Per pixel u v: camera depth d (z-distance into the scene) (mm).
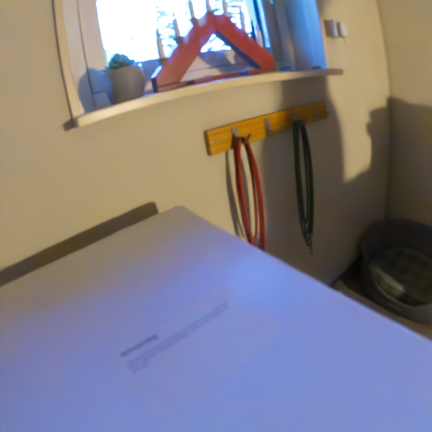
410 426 110
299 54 866
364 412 139
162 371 213
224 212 726
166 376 208
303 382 182
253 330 244
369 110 1066
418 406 122
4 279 432
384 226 1364
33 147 419
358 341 202
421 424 106
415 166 1212
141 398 187
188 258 369
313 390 172
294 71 691
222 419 164
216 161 668
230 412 169
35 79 382
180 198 639
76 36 493
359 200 1195
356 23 876
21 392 178
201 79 526
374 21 965
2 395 168
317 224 1013
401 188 1339
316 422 145
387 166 1338
